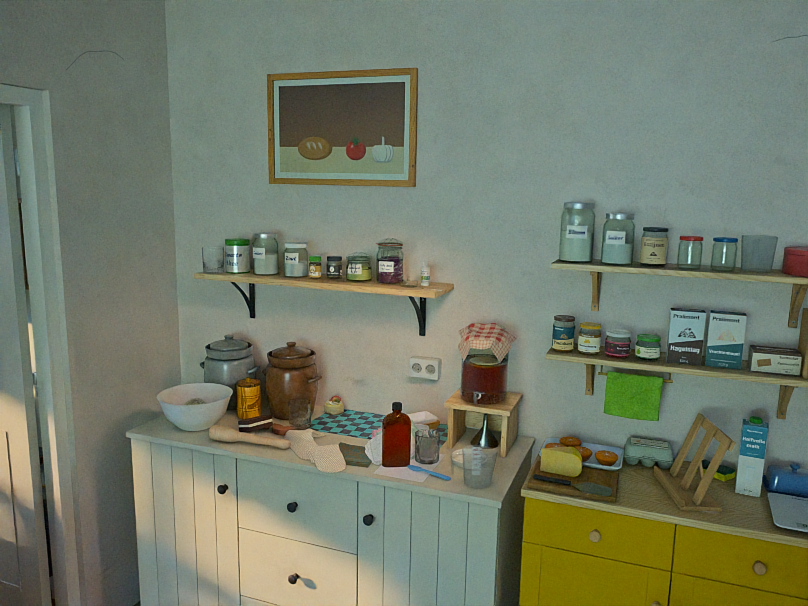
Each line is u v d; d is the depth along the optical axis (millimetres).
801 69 1999
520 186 2351
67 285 2407
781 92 2026
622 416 2200
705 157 2128
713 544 1888
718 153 2114
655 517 1920
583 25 2194
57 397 2444
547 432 2460
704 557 1903
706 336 2213
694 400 2259
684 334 2096
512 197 2367
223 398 2599
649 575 1968
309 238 2683
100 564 2666
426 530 2088
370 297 2629
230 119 2724
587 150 2252
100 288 2551
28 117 2249
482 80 2339
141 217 2721
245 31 2636
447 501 2046
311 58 2555
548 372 2423
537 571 2092
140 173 2696
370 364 2676
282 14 2568
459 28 2338
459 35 2342
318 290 2707
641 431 2338
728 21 2046
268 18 2592
